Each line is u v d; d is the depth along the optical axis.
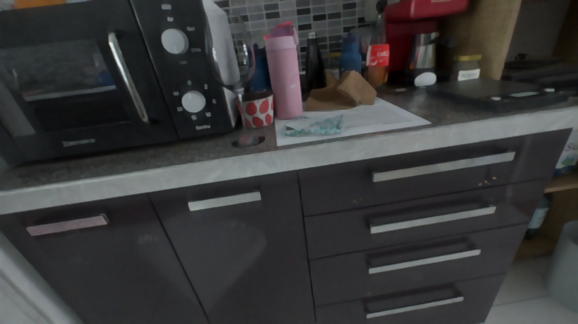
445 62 0.850
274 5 0.822
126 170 0.414
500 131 0.435
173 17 0.393
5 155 0.463
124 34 0.396
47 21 0.377
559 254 0.910
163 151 0.478
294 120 0.528
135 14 0.386
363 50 0.785
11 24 0.374
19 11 0.368
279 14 0.836
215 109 0.468
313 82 0.786
